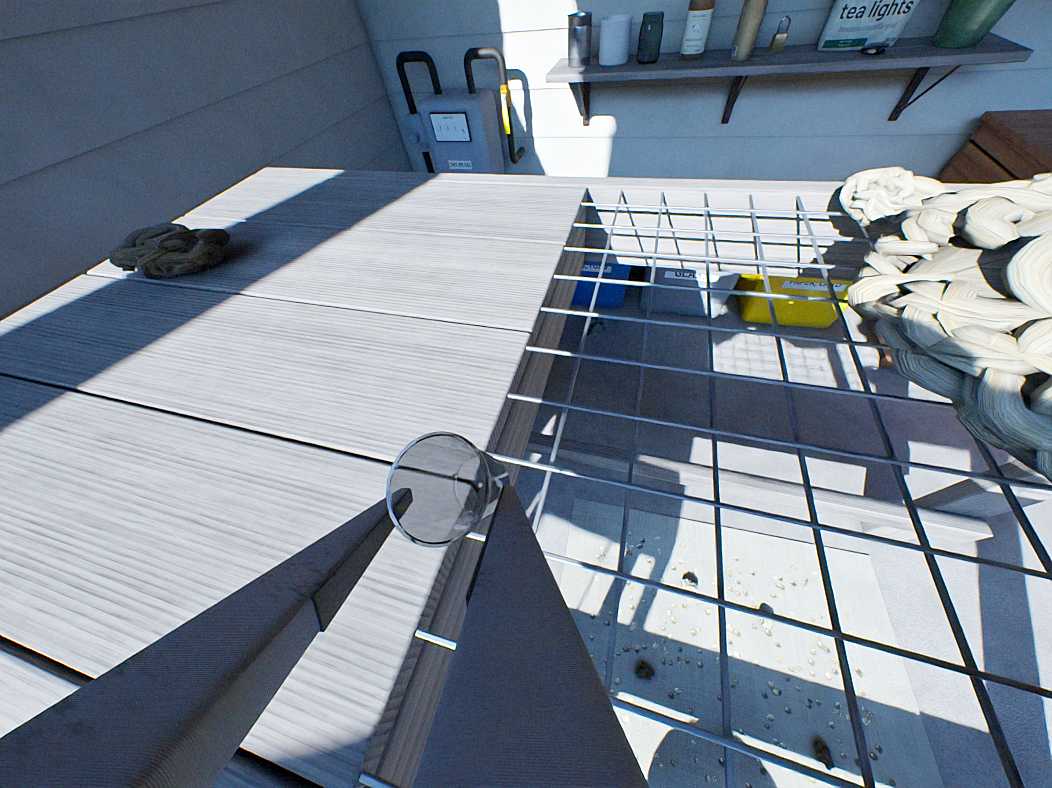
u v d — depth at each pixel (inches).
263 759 5.90
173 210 32.96
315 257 15.20
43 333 13.31
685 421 46.80
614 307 61.88
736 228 17.17
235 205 19.20
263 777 5.58
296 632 3.33
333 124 47.57
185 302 13.86
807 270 17.93
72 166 27.06
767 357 52.29
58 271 27.09
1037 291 6.21
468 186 18.39
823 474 41.07
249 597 3.53
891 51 36.06
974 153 40.57
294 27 40.90
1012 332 6.39
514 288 12.75
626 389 50.78
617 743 2.16
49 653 6.88
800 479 40.92
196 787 2.43
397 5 47.42
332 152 48.24
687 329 57.15
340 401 10.14
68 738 2.37
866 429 44.07
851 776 26.91
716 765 27.75
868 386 9.24
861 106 43.89
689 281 53.52
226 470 9.04
